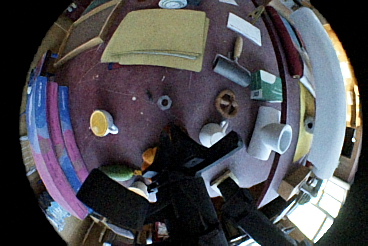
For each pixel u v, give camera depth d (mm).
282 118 303
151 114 232
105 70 191
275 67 262
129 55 177
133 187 208
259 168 315
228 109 240
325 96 145
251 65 248
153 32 169
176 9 158
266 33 234
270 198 365
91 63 173
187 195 74
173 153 93
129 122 226
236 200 171
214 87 243
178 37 181
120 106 216
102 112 170
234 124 267
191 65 205
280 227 578
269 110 213
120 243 501
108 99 207
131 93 216
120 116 220
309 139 356
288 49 203
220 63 197
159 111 234
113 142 226
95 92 195
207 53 226
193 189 82
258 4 178
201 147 102
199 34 184
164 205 63
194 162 89
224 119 260
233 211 157
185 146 89
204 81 238
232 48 232
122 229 636
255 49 241
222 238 50
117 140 228
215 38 220
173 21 169
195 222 58
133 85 214
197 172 95
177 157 92
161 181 89
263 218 118
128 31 154
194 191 81
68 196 81
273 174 325
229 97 253
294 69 215
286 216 902
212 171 281
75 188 126
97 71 185
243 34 220
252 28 217
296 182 275
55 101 105
